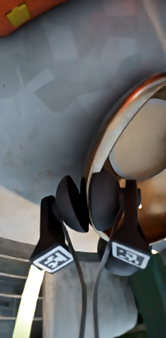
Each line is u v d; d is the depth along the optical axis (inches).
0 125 3.58
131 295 69.07
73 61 2.97
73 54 2.87
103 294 63.77
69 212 2.92
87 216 3.47
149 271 44.22
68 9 2.25
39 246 2.62
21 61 2.80
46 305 47.90
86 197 3.31
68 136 4.06
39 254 2.51
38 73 3.03
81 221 3.93
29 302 2.19
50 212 3.34
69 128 3.93
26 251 63.19
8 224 5.85
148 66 3.15
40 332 59.83
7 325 136.21
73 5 2.20
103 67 3.11
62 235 3.45
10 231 6.15
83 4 2.21
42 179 4.75
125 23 2.50
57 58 2.88
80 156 4.46
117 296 65.54
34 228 6.18
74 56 2.90
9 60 2.73
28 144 4.02
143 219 4.68
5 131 3.70
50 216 3.24
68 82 3.25
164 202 4.87
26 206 5.35
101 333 47.33
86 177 3.23
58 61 2.93
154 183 5.03
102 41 2.74
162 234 4.18
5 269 75.94
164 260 10.32
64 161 4.49
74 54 2.87
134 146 4.23
